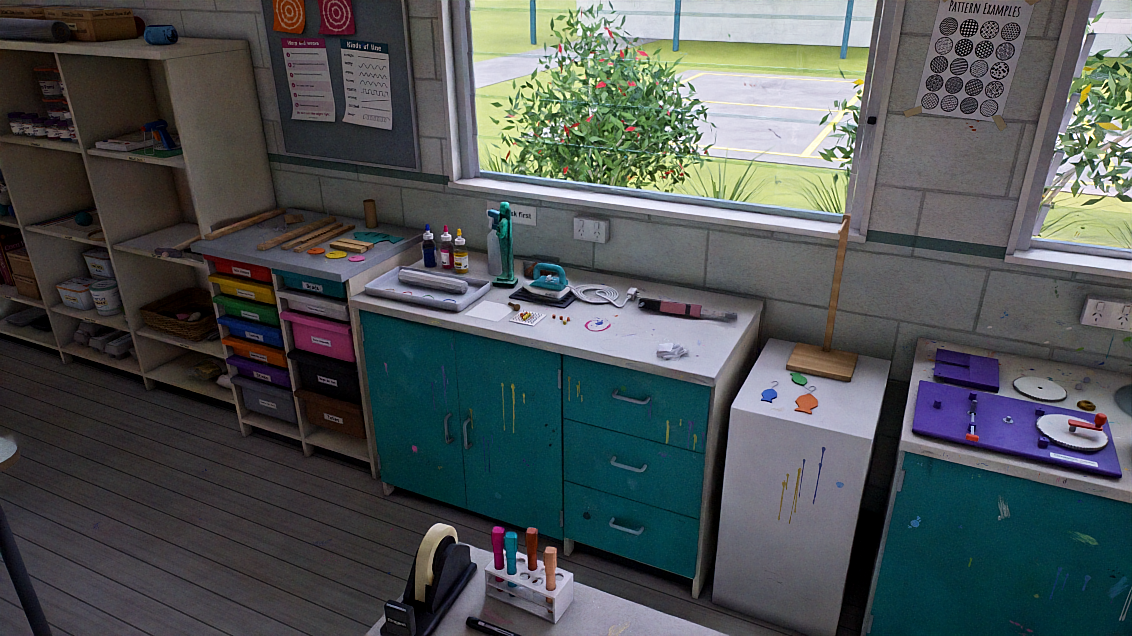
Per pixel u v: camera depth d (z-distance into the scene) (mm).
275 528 2688
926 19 1986
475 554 1476
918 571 1957
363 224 3010
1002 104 1984
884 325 2339
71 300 3629
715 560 2535
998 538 1831
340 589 2427
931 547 1916
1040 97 1944
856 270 2311
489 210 2604
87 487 2901
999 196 2069
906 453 1849
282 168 3168
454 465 2599
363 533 2662
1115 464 1696
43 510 2781
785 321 2472
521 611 1347
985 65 1967
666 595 2398
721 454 2311
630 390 2166
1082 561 1764
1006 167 2036
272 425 3115
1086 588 1785
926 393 1973
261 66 3007
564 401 2285
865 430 1962
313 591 2420
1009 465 1731
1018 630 1900
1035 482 1741
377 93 2800
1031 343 2177
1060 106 1971
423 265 2746
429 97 2728
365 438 2893
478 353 2358
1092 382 2056
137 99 3243
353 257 2671
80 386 3585
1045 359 2177
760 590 2263
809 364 2241
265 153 3156
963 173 2086
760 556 2215
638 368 2100
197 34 3087
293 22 2837
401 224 3008
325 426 2959
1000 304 2173
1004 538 1824
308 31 2829
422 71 2700
